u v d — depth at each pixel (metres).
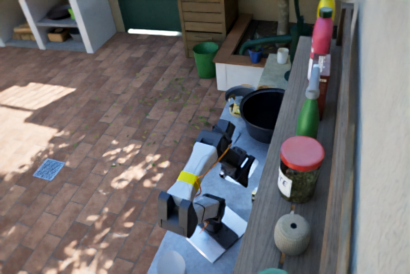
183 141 2.817
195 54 3.307
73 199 2.475
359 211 0.587
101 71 3.800
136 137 2.912
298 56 1.296
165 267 1.120
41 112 3.337
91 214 2.359
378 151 0.517
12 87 3.770
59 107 3.367
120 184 2.539
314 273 0.679
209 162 0.934
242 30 3.446
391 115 0.467
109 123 3.095
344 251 0.665
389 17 0.588
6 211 2.447
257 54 2.873
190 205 0.829
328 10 0.999
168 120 3.036
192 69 3.631
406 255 0.303
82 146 2.897
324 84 0.923
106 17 4.256
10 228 2.330
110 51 4.137
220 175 1.386
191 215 0.852
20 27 4.505
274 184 0.859
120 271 2.024
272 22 3.668
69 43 4.308
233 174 1.070
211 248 1.146
